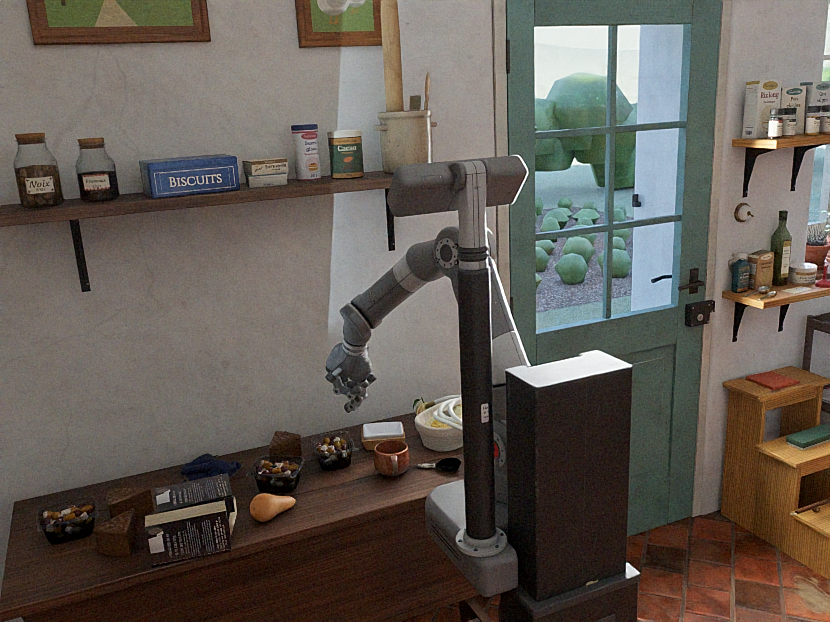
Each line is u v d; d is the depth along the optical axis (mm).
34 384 2010
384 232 2314
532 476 1241
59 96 1877
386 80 2082
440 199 1170
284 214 2176
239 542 1739
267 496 1808
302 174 2033
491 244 1479
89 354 2048
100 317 2038
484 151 2388
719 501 3229
